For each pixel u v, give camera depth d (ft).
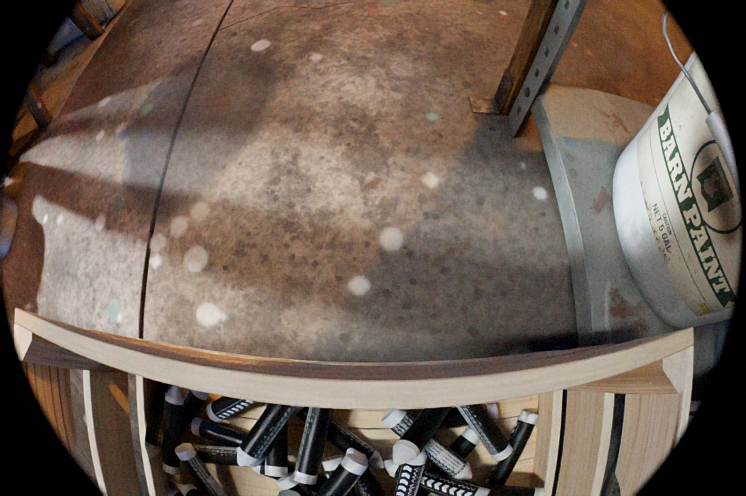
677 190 0.628
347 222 1.356
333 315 1.235
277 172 1.439
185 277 1.285
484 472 0.920
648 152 0.780
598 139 1.113
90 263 1.305
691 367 0.364
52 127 1.700
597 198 1.023
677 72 1.862
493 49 1.719
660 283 0.777
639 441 0.434
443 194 1.392
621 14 2.116
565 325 1.193
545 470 0.822
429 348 1.188
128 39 1.980
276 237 1.339
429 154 1.457
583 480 0.591
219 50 1.764
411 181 1.413
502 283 1.262
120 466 0.645
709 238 0.516
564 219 1.085
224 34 1.827
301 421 1.006
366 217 1.362
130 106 1.655
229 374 0.403
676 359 0.376
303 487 0.820
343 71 1.641
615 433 0.737
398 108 1.547
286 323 1.225
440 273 1.282
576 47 1.789
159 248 1.328
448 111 1.541
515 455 0.877
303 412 0.954
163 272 1.292
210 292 1.264
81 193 1.451
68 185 1.479
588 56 1.763
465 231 1.336
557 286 1.249
